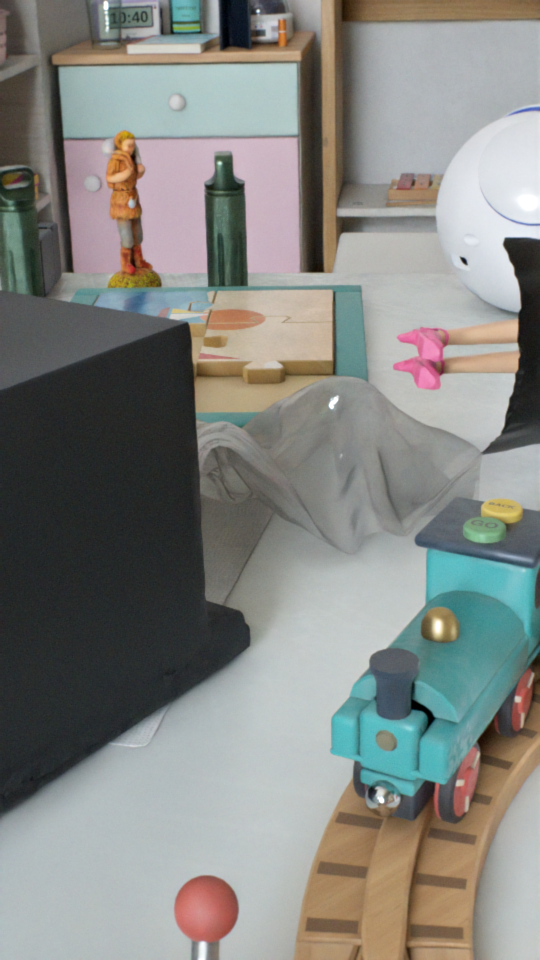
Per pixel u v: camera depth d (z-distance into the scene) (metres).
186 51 2.501
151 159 2.596
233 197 0.861
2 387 0.348
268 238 2.632
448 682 0.344
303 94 2.630
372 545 0.536
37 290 0.854
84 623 0.387
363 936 0.314
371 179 2.989
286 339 0.747
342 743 0.346
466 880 0.338
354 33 2.879
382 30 2.872
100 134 2.588
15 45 2.490
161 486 0.404
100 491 0.382
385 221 3.020
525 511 0.395
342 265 1.433
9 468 0.353
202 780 0.395
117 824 0.377
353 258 1.460
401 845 0.343
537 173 0.755
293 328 0.766
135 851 0.366
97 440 0.378
